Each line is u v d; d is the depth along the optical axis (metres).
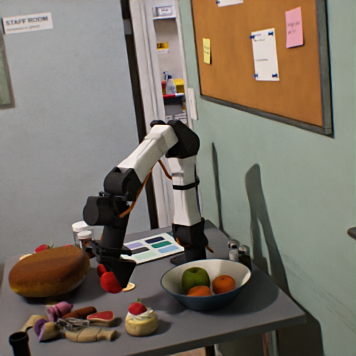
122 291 1.622
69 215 3.303
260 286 1.548
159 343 1.323
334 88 1.120
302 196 1.359
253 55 1.476
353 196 1.121
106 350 1.320
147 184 3.507
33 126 3.147
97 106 3.194
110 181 1.441
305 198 1.344
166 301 1.529
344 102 1.092
